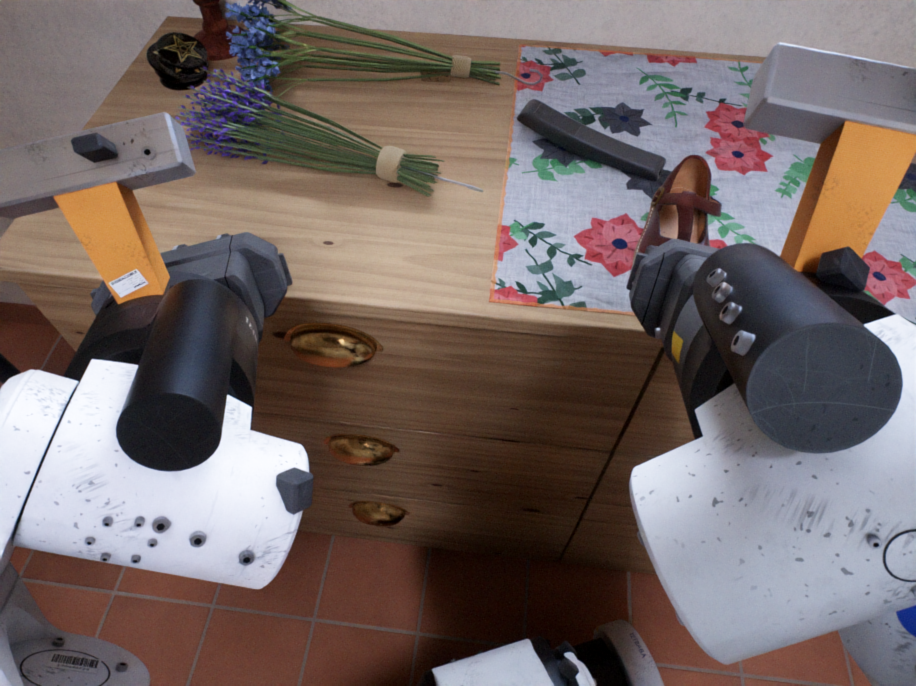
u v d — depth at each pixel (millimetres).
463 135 717
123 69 954
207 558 247
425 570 1247
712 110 746
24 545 229
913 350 175
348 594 1219
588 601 1213
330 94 763
